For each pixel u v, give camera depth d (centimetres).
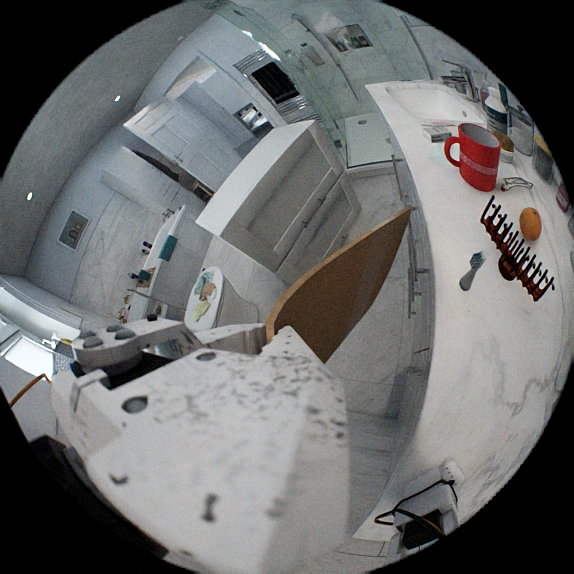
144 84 99.7
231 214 72.5
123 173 154.0
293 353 5.6
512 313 10.4
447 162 20.7
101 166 142.6
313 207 97.3
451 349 15.3
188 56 81.9
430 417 13.5
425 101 36.7
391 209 114.2
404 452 13.9
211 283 116.9
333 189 100.8
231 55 94.5
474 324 14.2
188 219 209.8
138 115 121.6
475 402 10.5
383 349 90.8
